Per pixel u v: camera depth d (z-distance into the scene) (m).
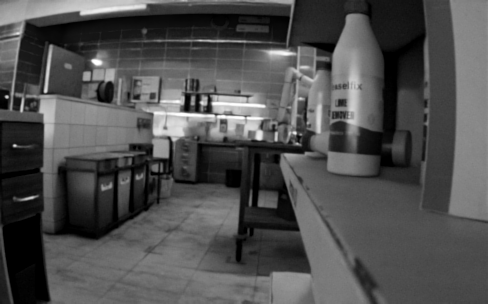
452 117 0.188
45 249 2.183
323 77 0.818
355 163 0.408
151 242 2.712
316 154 0.816
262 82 6.231
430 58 0.199
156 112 6.452
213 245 2.784
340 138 0.418
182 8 5.102
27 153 1.153
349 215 0.190
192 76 6.350
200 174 6.427
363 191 0.289
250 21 6.151
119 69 6.487
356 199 0.246
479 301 0.071
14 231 1.290
